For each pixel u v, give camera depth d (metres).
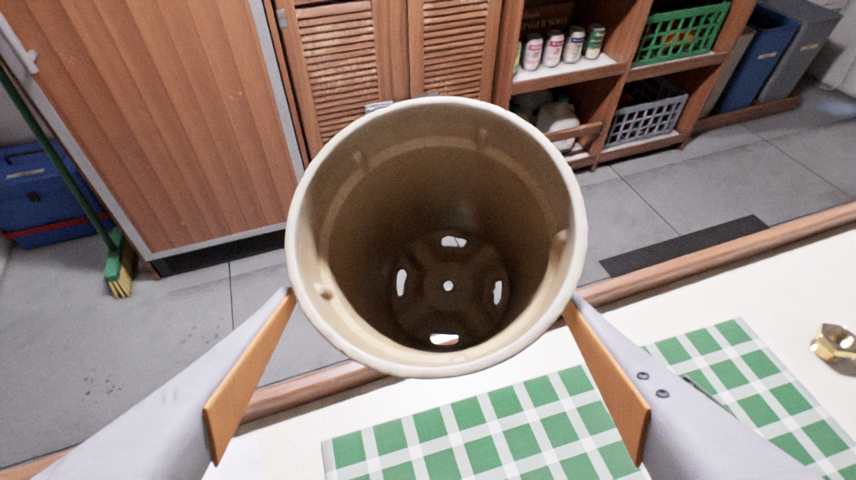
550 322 0.124
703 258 0.502
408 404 0.413
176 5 1.053
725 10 1.745
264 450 0.386
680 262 0.498
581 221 0.134
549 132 1.836
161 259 1.584
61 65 1.058
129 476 0.071
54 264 1.693
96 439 0.079
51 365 1.410
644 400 0.090
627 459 0.378
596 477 0.369
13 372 1.394
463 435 0.391
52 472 0.072
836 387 0.423
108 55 1.076
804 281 0.509
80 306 1.563
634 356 0.105
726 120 2.282
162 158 1.297
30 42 1.008
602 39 1.693
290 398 0.399
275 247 1.727
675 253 1.718
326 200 0.162
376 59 1.423
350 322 0.149
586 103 1.969
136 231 1.434
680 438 0.080
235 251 1.671
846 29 2.459
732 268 0.522
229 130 1.307
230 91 1.232
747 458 0.074
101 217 1.745
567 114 1.905
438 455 0.380
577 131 1.862
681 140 2.124
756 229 1.802
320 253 0.158
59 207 1.669
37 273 1.664
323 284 0.153
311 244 0.154
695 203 1.916
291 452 0.385
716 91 2.166
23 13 0.970
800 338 0.459
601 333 0.116
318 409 0.410
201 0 1.063
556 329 0.467
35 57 1.014
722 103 2.267
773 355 0.442
